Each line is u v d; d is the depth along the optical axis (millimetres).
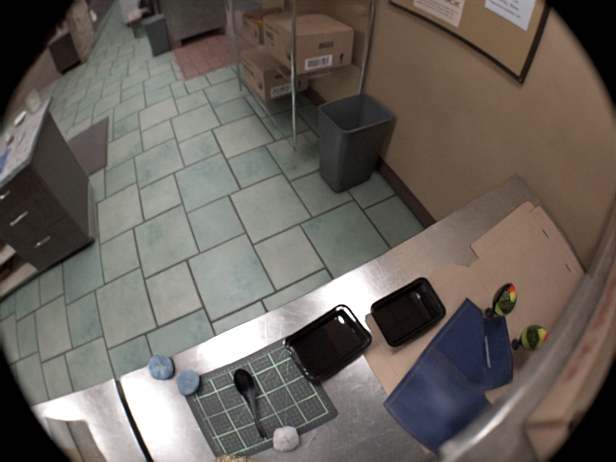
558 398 122
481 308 691
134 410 530
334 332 666
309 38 1397
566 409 102
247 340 651
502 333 647
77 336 1404
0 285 1366
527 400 147
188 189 2024
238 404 569
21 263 1499
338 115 1784
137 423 513
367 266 757
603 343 120
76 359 1322
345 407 575
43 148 1181
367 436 537
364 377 612
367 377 612
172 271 1694
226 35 3592
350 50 1584
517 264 759
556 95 703
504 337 640
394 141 1813
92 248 1747
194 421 539
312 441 532
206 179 2073
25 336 1312
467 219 843
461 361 609
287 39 1459
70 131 2521
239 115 2468
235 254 1770
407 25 1207
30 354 1253
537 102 805
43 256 1453
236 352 635
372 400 583
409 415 555
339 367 588
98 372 1309
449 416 532
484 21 805
